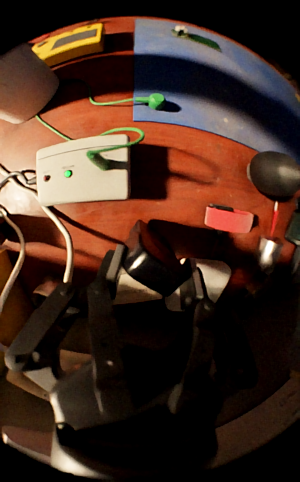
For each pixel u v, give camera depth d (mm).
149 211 151
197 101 87
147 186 139
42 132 99
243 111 83
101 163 79
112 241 165
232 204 148
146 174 134
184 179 136
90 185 107
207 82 67
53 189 105
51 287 155
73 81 67
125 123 107
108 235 162
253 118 84
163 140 117
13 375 65
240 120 91
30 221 148
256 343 144
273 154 72
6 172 110
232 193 142
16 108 51
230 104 81
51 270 181
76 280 189
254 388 69
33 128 93
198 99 86
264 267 148
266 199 142
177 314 231
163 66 59
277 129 81
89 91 79
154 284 85
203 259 173
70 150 91
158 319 235
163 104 86
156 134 114
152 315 228
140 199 145
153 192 142
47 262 175
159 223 158
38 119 87
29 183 109
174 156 125
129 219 154
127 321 232
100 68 60
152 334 205
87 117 99
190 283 88
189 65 53
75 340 183
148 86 80
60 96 77
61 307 57
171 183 138
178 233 164
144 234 105
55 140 108
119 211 150
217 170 130
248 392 69
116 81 76
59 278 177
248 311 218
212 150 119
